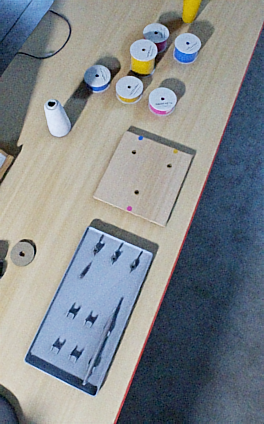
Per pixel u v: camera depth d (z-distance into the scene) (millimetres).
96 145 817
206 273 1554
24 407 618
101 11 977
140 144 804
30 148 813
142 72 874
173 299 1512
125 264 711
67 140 821
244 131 1826
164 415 1349
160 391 1380
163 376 1400
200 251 1590
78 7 983
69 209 758
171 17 969
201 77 892
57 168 794
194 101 864
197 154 809
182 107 857
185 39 884
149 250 726
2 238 734
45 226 744
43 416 613
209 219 1647
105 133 829
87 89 876
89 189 776
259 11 980
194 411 1354
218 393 1378
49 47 927
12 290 694
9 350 653
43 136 825
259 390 1382
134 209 746
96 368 639
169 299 1512
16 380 634
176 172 779
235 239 1611
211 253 1587
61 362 643
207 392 1379
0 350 653
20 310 680
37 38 939
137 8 982
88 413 616
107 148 814
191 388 1384
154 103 830
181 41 882
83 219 750
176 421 1341
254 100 1899
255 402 1366
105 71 865
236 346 1442
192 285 1534
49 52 921
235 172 1738
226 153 1777
